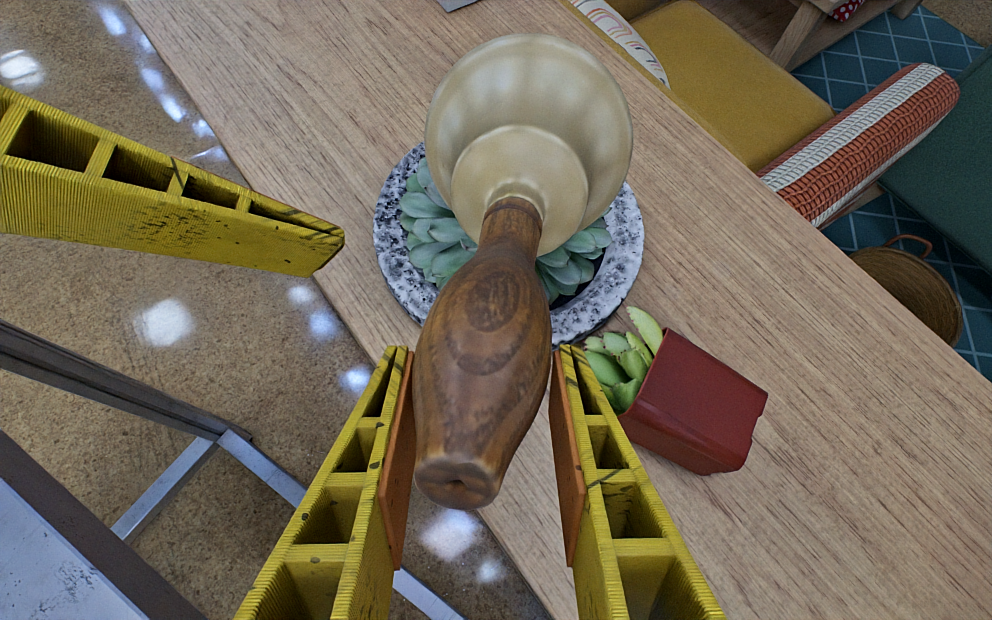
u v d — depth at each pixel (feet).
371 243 1.140
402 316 1.074
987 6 6.496
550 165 0.485
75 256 4.368
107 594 0.854
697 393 0.859
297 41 1.377
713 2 5.477
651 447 0.946
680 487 0.967
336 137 1.254
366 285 1.098
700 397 0.857
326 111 1.285
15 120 0.245
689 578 0.191
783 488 0.977
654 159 1.285
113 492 3.648
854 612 0.898
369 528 0.209
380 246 1.044
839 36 5.374
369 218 1.166
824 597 0.905
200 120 5.033
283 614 0.200
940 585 0.924
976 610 0.911
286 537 0.203
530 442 0.984
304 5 1.435
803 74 5.773
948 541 0.955
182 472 3.303
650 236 1.191
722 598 0.895
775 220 1.230
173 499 3.652
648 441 0.923
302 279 4.406
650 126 1.328
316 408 3.970
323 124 1.268
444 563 3.588
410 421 0.296
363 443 0.262
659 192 1.244
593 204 0.644
